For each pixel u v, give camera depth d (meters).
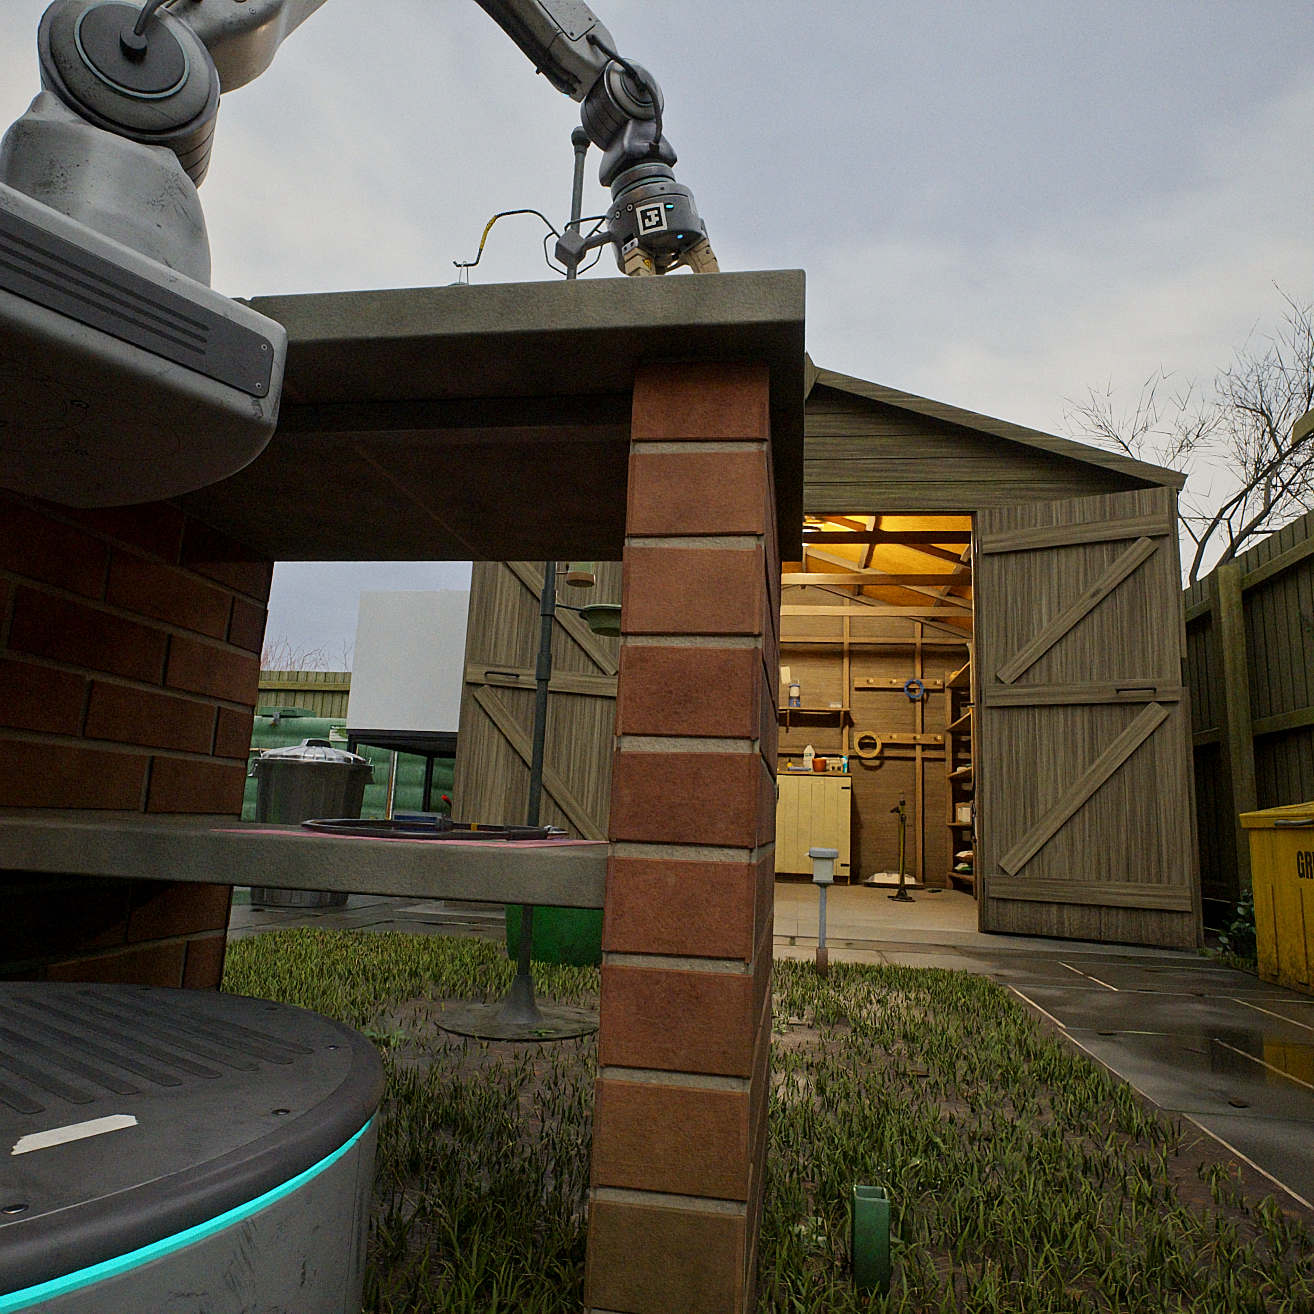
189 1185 0.358
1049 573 4.000
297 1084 0.492
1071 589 3.941
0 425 0.604
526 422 0.781
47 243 0.493
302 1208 0.411
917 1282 0.818
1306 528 3.778
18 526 0.885
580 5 0.828
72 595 0.957
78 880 0.970
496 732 4.033
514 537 1.183
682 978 0.618
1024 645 4.000
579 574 2.226
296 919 3.351
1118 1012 2.189
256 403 0.589
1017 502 4.225
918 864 7.337
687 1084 0.607
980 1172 1.075
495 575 4.144
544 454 0.911
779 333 0.669
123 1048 0.545
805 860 7.160
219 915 1.208
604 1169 0.602
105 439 0.620
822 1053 1.667
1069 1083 1.480
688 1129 0.599
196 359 0.556
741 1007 0.609
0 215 0.475
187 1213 0.349
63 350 0.501
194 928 1.157
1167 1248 0.908
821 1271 0.789
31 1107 0.429
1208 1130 1.301
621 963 0.629
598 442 0.876
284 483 1.023
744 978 0.612
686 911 0.626
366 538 1.216
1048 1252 0.866
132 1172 0.363
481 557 1.281
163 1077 0.487
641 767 0.650
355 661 5.311
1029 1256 0.820
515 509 1.076
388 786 7.557
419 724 5.169
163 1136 0.404
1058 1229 0.943
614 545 1.198
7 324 0.479
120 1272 0.328
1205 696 4.702
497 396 0.790
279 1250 0.395
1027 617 4.015
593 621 2.040
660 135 0.836
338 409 0.811
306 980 2.110
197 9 0.635
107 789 1.007
